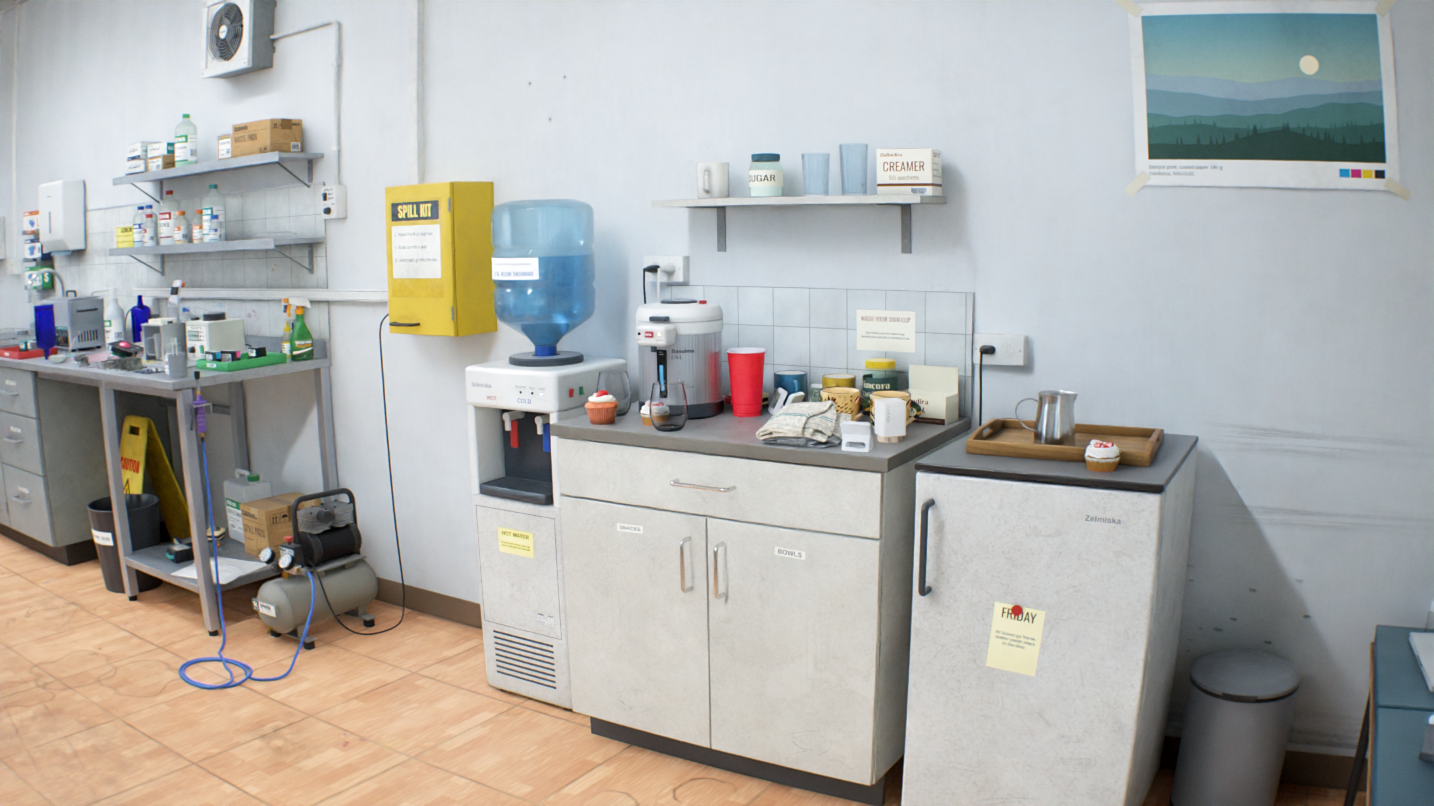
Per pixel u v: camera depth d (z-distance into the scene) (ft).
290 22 12.020
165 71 13.563
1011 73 7.909
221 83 12.864
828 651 7.494
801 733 7.696
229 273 13.111
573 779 8.217
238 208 12.861
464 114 10.729
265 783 7.864
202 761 8.126
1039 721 6.601
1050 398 6.933
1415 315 6.586
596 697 8.655
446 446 11.436
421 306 10.517
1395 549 6.824
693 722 8.184
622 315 10.036
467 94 10.677
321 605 10.950
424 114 11.017
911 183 8.033
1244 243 7.189
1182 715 7.807
